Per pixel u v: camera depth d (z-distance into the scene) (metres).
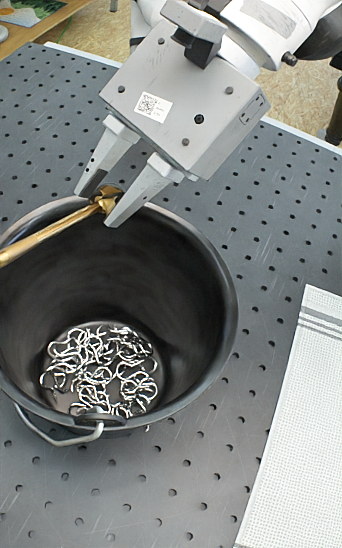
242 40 0.337
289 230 0.968
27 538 0.597
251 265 0.906
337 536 0.638
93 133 1.061
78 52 1.257
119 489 0.656
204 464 0.691
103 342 0.776
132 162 1.022
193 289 0.631
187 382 0.584
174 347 0.720
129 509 0.651
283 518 0.650
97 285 0.730
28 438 0.680
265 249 0.932
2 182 0.950
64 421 0.446
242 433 0.725
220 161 0.394
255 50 0.344
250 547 0.622
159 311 0.727
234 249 0.923
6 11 2.501
